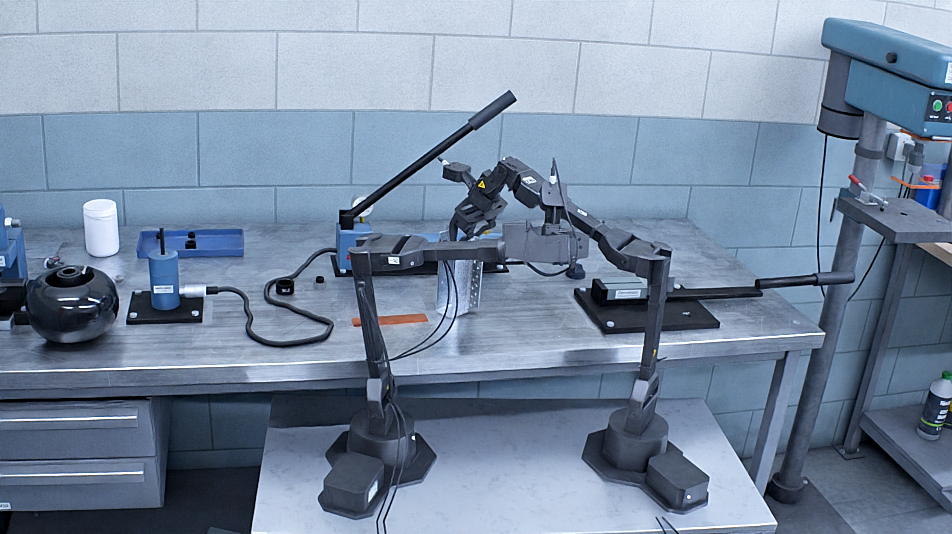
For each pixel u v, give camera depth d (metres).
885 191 2.860
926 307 3.114
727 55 2.526
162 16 2.106
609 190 2.599
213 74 2.195
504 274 2.198
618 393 2.891
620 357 1.911
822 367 2.664
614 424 1.806
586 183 2.572
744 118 2.619
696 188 2.670
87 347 1.695
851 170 2.791
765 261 2.839
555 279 2.195
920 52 2.082
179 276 2.032
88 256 2.088
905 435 2.992
